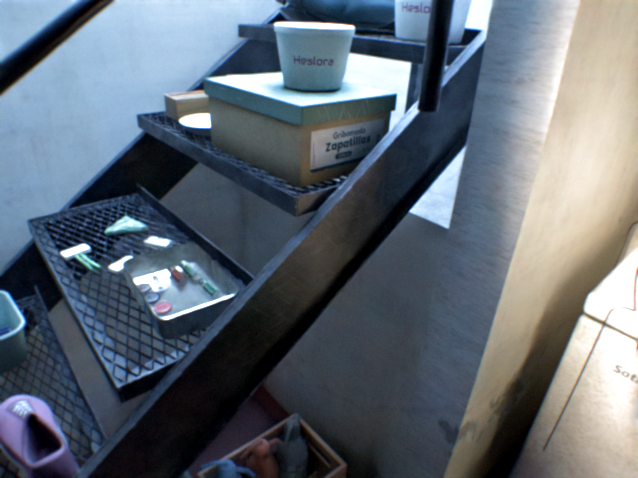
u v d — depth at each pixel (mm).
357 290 1006
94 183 970
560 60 547
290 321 683
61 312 1084
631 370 829
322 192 623
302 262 646
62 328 1102
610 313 830
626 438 875
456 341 823
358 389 1121
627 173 994
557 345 1204
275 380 1491
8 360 756
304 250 639
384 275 922
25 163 901
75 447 1266
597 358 879
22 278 941
